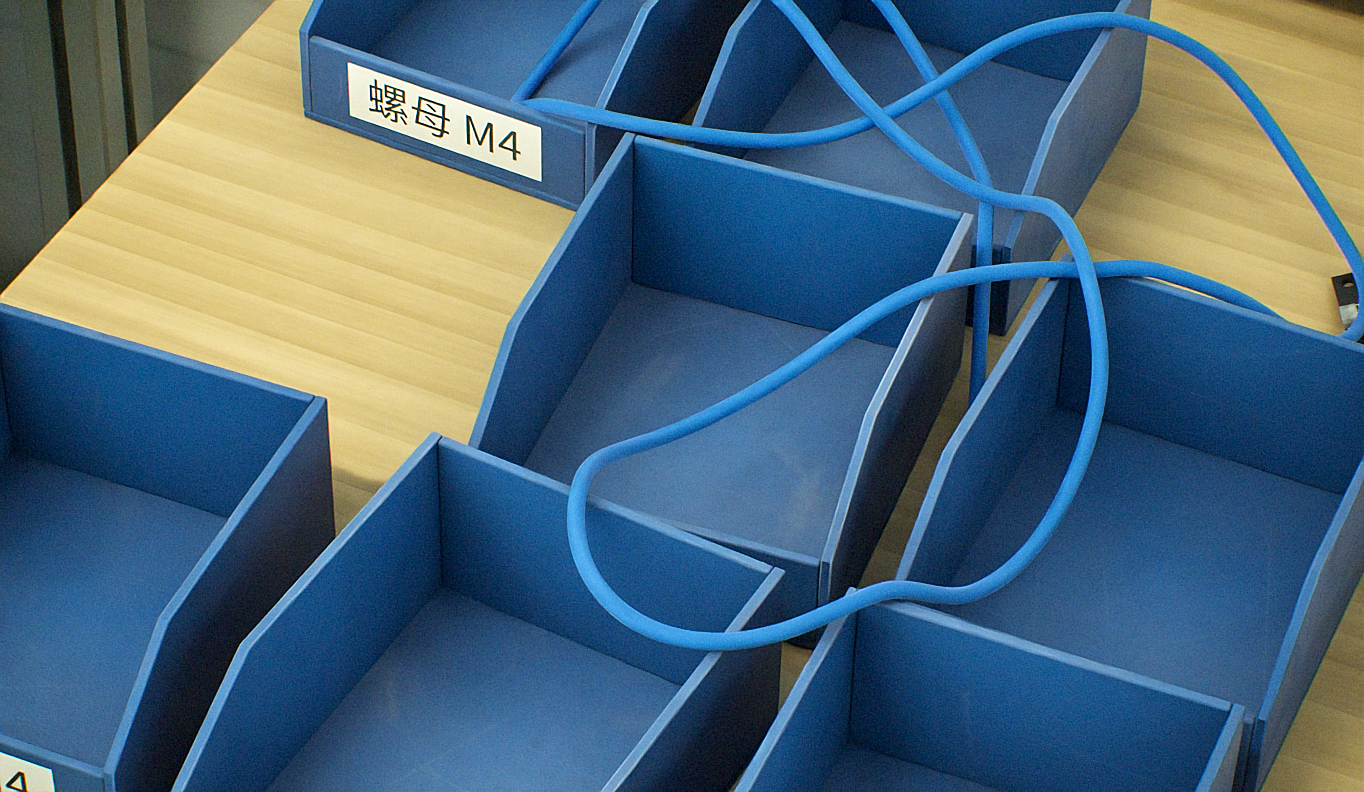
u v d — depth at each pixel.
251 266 0.983
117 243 0.989
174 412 0.890
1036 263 0.905
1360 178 1.021
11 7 1.716
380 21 1.048
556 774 0.847
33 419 0.912
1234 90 0.994
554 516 0.854
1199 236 1.000
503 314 0.971
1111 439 0.935
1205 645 0.881
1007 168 1.016
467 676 0.869
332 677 0.852
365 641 0.862
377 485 0.921
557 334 0.923
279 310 0.970
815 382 0.948
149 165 1.015
